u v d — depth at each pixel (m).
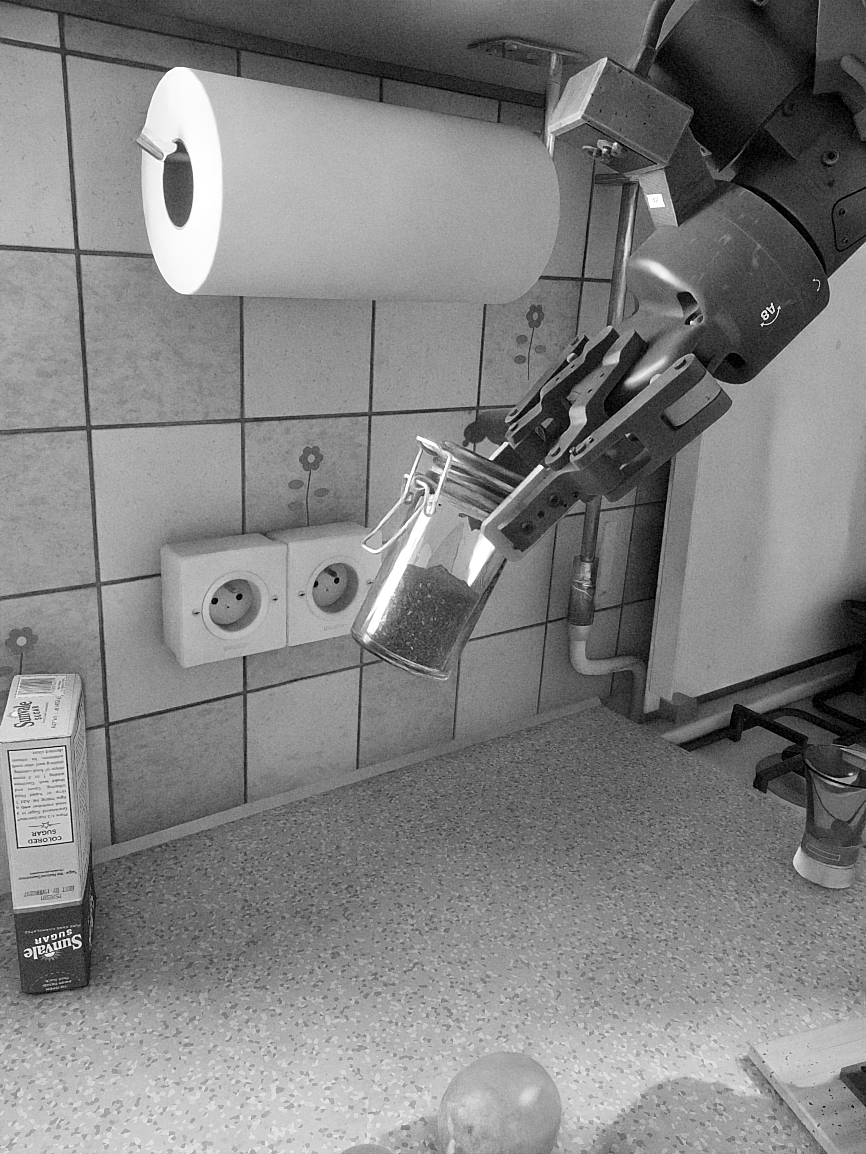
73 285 0.582
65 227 0.570
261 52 0.611
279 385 0.684
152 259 0.606
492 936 0.652
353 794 0.812
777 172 0.379
